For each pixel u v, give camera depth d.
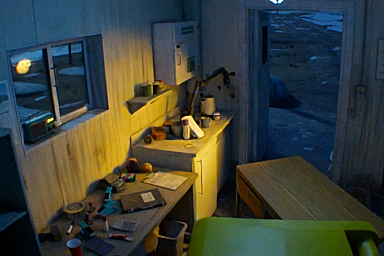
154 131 3.144
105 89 2.667
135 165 2.854
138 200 2.411
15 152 1.497
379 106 3.341
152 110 3.385
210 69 3.909
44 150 2.101
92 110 2.706
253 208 2.173
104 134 2.692
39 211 2.088
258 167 2.382
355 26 3.191
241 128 3.979
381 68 3.208
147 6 3.088
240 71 3.770
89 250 1.934
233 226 1.216
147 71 3.220
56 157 2.209
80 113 2.621
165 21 3.444
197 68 3.742
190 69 3.566
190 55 3.533
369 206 3.308
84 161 2.488
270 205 1.923
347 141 3.582
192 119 3.259
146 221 2.218
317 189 2.056
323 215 1.791
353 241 1.175
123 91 2.883
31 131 2.028
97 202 2.448
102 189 2.608
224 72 3.649
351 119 3.494
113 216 2.276
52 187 2.191
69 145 2.321
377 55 3.185
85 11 2.319
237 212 2.515
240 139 4.028
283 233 1.166
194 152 2.876
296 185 2.119
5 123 1.793
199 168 3.030
